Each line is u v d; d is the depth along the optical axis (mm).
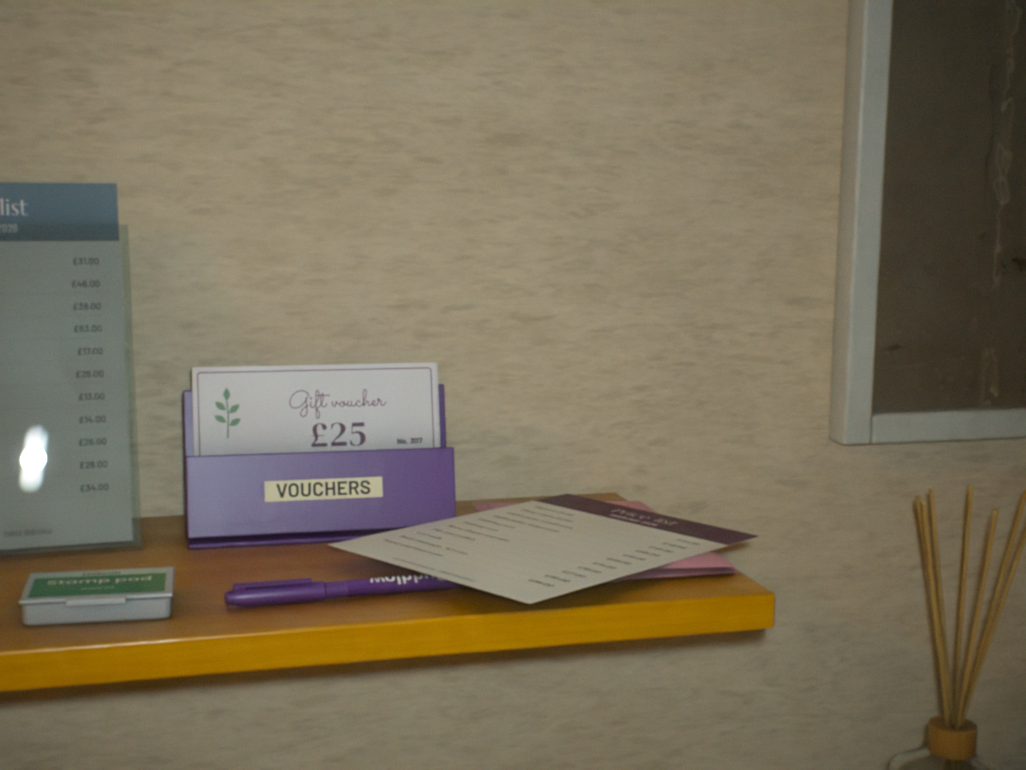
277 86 912
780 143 1009
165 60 892
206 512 856
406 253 949
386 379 902
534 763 1028
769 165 1009
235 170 912
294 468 869
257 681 965
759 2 989
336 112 924
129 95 889
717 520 1038
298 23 910
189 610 735
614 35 966
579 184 974
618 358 1000
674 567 799
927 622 1098
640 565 793
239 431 879
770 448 1041
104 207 862
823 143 1017
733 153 1001
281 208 924
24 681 677
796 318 1032
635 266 993
